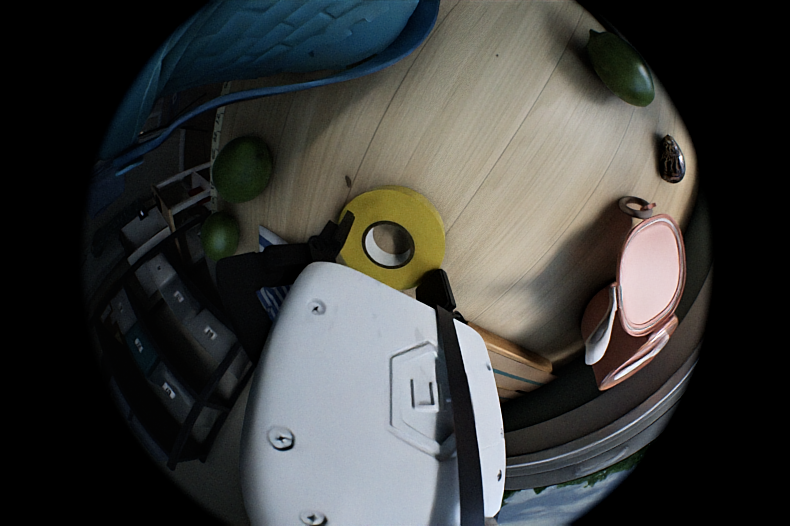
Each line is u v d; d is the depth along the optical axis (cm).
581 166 9.7
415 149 13.0
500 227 14.6
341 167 14.9
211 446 30.9
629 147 6.2
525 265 15.8
